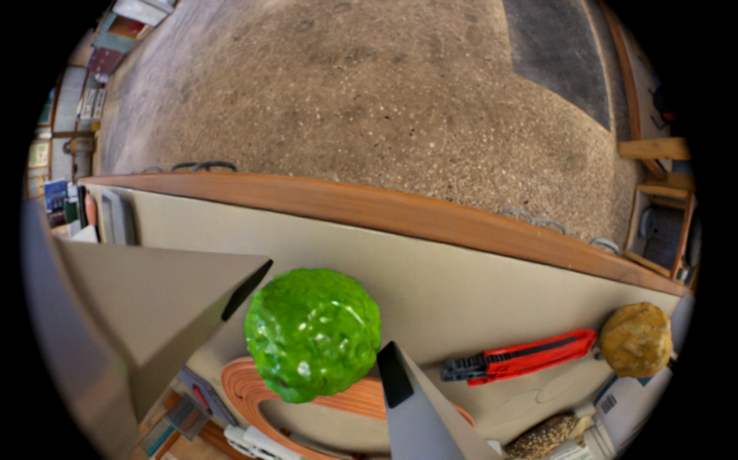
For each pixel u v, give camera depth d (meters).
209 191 0.112
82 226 0.297
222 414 0.213
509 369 0.088
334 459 0.154
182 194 0.119
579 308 0.083
